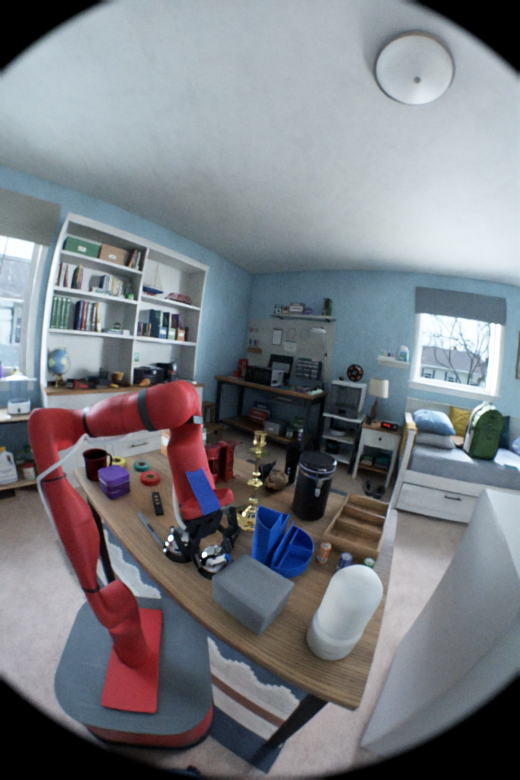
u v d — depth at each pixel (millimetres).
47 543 881
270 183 1494
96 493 558
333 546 493
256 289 3807
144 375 2113
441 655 261
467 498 1407
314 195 1565
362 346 2930
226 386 3665
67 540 320
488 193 871
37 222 1173
